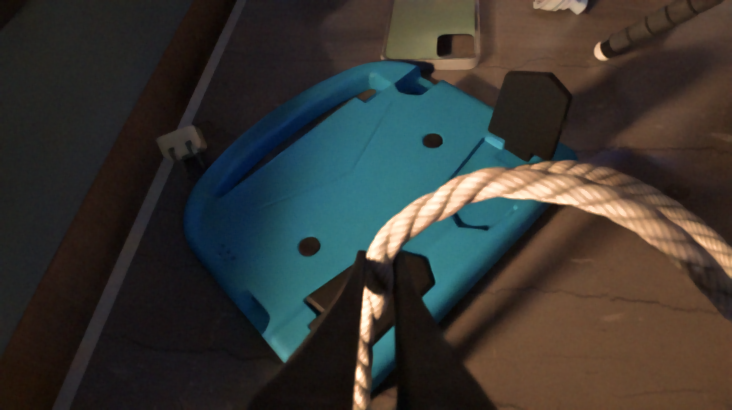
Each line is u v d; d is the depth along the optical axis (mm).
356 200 291
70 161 331
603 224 282
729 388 223
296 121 348
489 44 390
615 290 258
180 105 471
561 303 258
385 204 287
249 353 263
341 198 294
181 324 278
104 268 369
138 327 280
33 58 297
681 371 230
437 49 394
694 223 264
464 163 301
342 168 307
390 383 245
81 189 342
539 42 384
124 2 382
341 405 99
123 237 391
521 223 268
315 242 278
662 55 358
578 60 366
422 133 317
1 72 275
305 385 104
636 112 329
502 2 421
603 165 307
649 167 301
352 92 365
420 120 324
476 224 275
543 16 403
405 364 116
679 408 221
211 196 310
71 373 270
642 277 260
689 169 297
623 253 270
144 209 334
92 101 350
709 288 160
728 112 319
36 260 304
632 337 243
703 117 319
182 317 281
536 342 247
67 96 326
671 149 307
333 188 299
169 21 446
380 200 289
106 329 282
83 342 280
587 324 249
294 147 323
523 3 416
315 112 356
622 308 252
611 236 277
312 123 361
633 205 156
